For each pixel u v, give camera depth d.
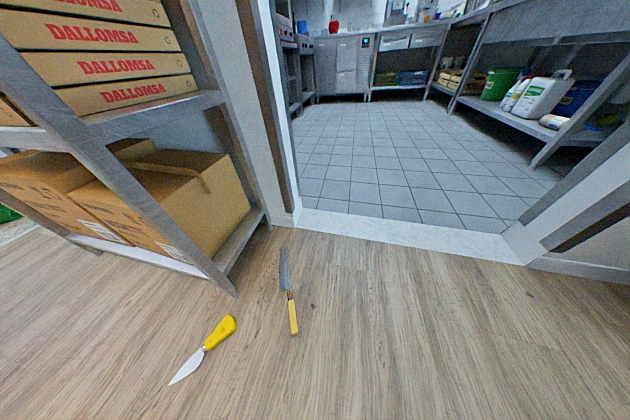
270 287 0.626
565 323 0.487
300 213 0.935
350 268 0.659
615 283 0.554
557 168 1.058
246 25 0.375
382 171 1.180
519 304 0.530
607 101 1.157
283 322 0.539
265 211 0.751
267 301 0.590
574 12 0.914
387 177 1.120
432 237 0.740
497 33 1.421
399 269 0.642
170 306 0.600
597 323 0.482
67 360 0.505
